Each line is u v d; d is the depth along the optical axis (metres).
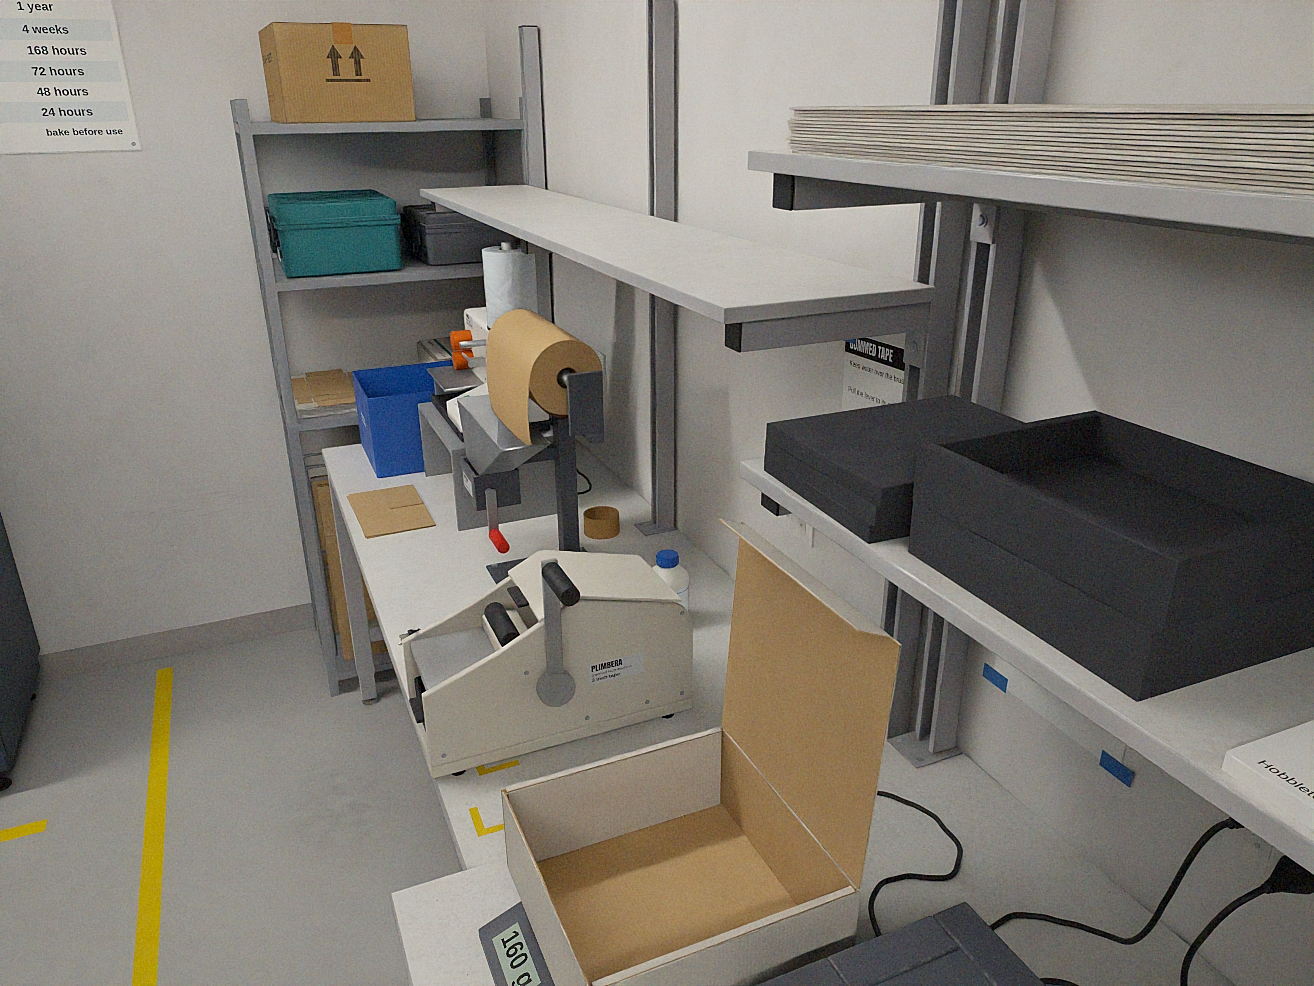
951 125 0.716
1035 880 1.139
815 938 0.910
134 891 2.311
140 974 2.090
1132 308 0.993
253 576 3.319
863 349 1.431
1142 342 0.988
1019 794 1.274
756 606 1.044
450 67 3.011
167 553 3.175
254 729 2.905
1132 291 0.989
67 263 2.779
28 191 2.683
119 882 2.338
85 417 2.937
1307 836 0.538
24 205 2.690
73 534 3.038
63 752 2.810
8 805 2.599
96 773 2.721
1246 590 0.660
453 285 3.250
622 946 0.988
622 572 1.501
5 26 2.535
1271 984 0.969
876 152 0.812
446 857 2.406
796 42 1.468
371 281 2.668
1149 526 0.760
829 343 1.517
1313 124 0.487
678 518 2.197
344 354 3.184
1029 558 0.733
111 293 2.850
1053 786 1.212
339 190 3.005
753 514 1.851
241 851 2.432
